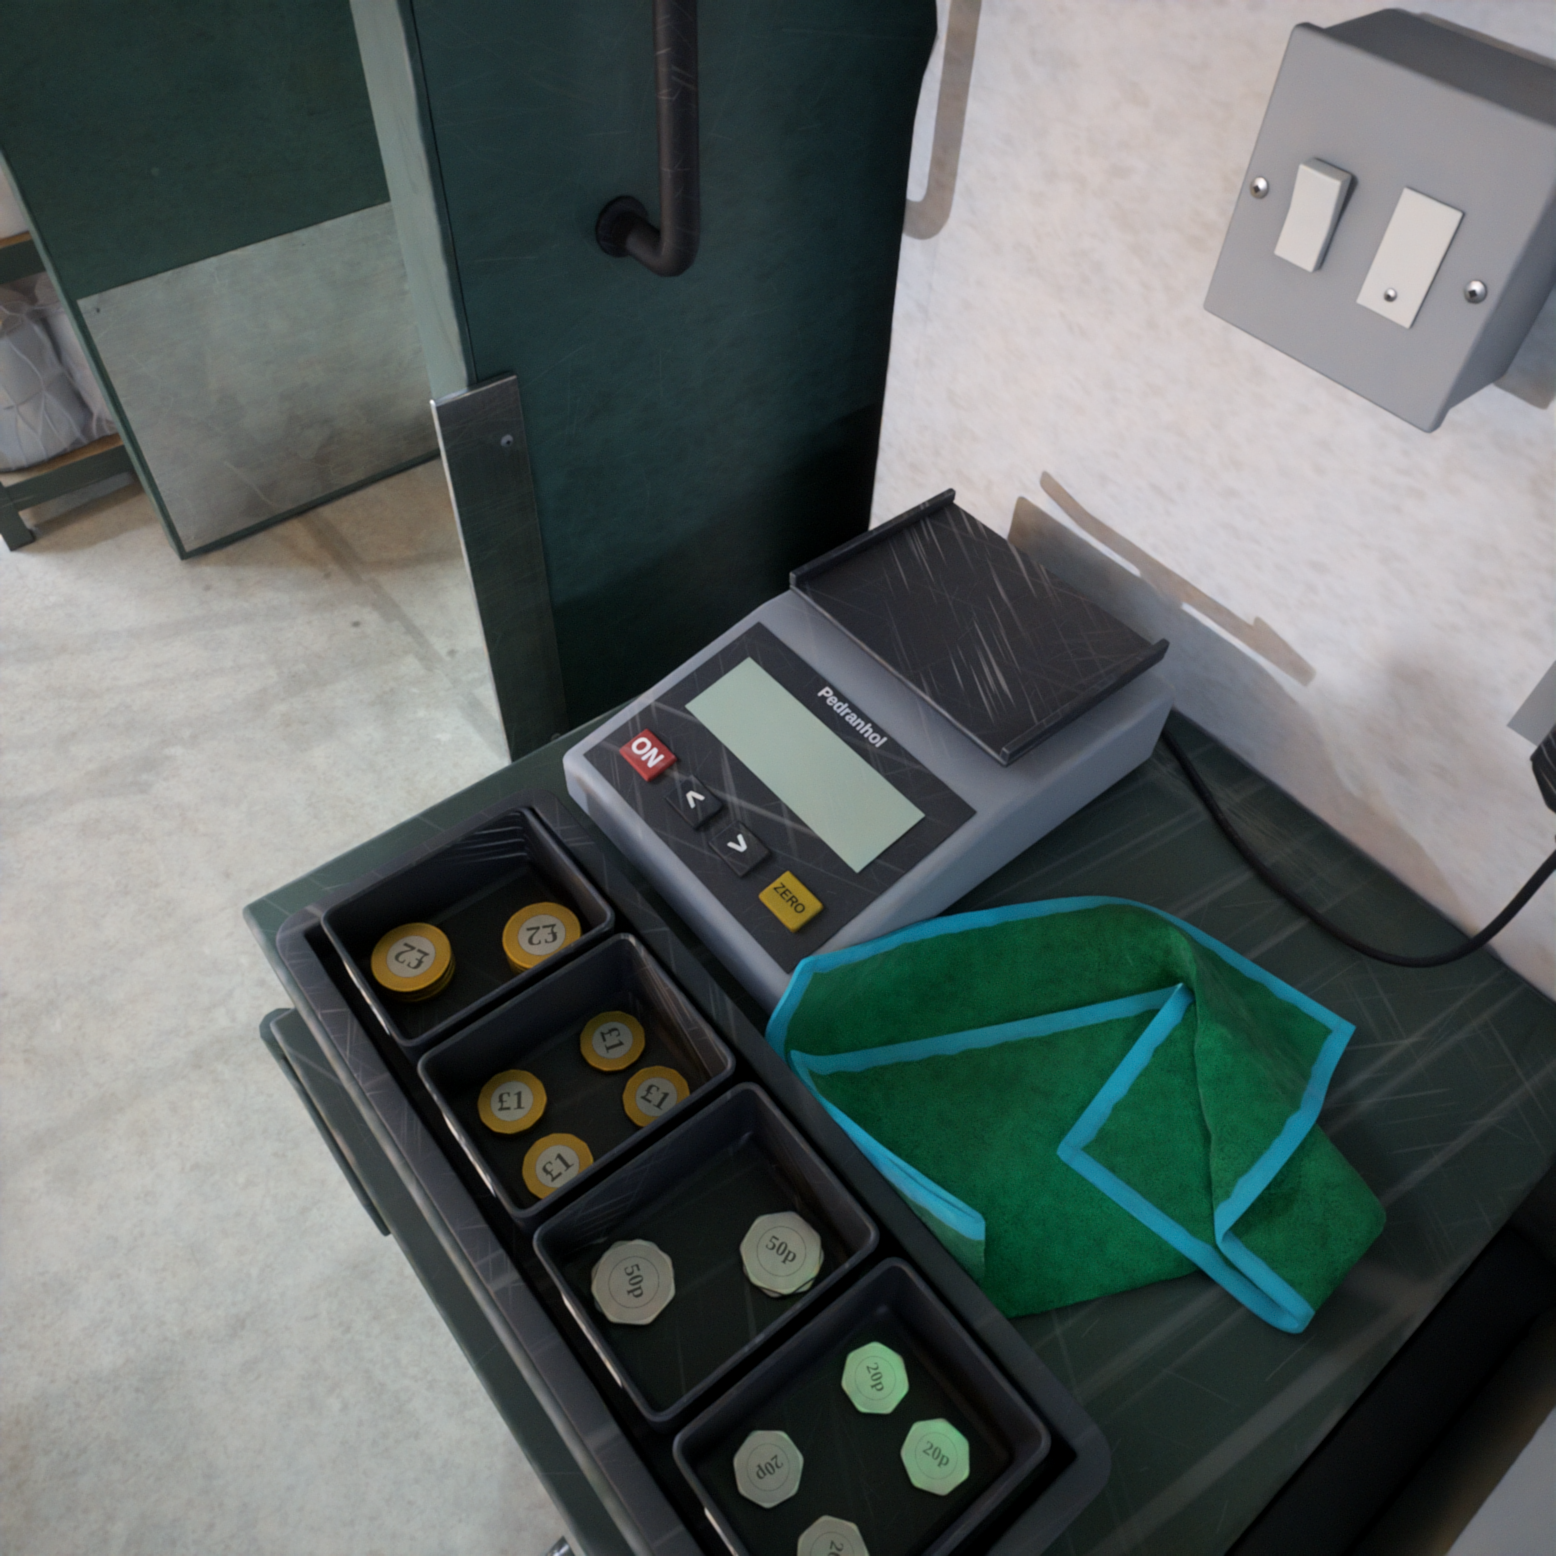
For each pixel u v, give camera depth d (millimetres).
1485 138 298
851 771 458
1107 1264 384
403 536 1815
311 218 1563
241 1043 1284
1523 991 458
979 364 546
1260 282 366
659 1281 369
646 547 652
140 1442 1040
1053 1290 378
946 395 574
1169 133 417
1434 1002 454
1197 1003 425
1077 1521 341
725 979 450
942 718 469
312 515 1840
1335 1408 362
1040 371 519
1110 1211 395
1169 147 419
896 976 448
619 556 644
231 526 1769
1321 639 469
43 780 1499
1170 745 528
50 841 1441
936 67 483
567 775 487
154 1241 1150
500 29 426
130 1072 1258
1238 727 527
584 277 517
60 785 1495
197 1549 991
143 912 1383
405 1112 385
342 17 1433
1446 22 332
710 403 613
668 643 719
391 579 1754
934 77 487
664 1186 387
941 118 494
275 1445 1043
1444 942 471
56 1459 1028
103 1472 1024
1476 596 409
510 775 508
